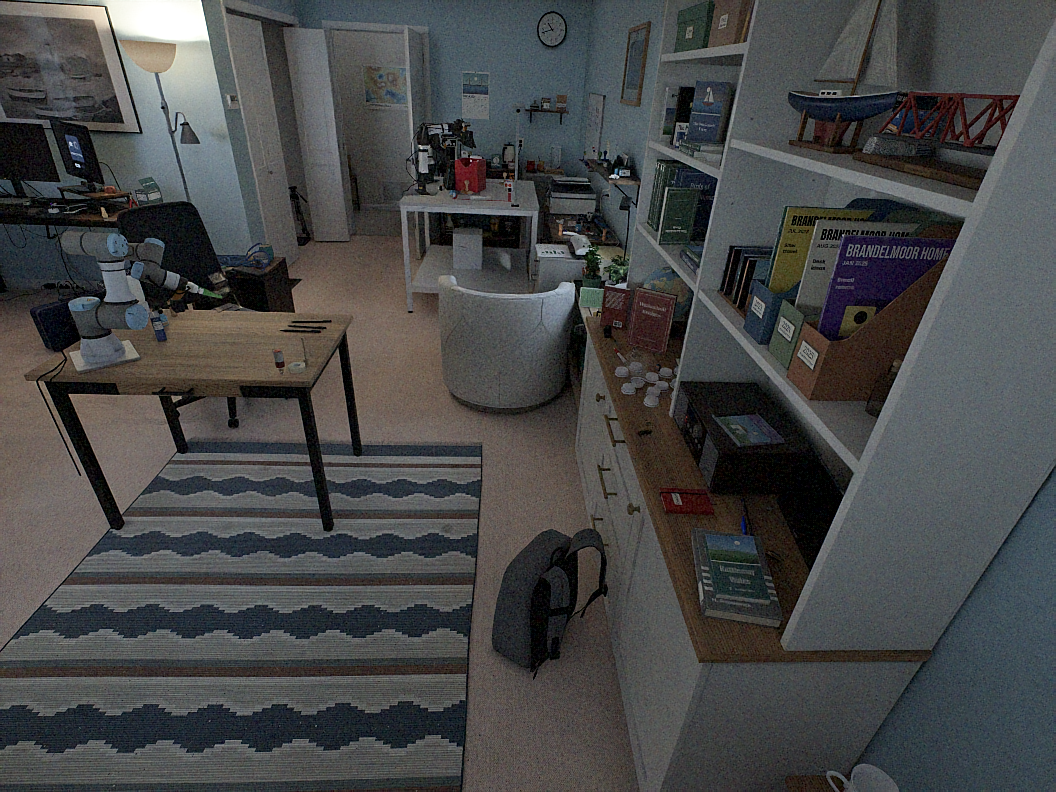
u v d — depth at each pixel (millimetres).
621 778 1530
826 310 958
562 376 3223
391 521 2354
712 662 1004
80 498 2393
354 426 2642
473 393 3071
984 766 928
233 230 4322
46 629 1835
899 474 799
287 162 6005
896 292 950
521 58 5598
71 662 1740
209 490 2469
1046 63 542
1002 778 895
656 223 2025
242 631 1864
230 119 3998
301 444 2804
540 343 2930
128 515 2311
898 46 1131
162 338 2096
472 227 6267
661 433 1615
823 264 1035
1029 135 571
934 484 812
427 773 1513
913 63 1089
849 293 947
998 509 843
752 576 1103
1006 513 848
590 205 4436
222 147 4020
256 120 4521
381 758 1540
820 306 1071
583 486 2453
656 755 1290
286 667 1760
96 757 1508
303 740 1572
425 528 2327
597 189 4821
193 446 2746
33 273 4431
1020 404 744
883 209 1040
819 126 1158
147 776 1474
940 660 1023
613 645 1774
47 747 1524
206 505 2385
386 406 3170
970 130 952
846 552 878
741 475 1348
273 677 1729
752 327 1206
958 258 641
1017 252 635
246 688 1695
